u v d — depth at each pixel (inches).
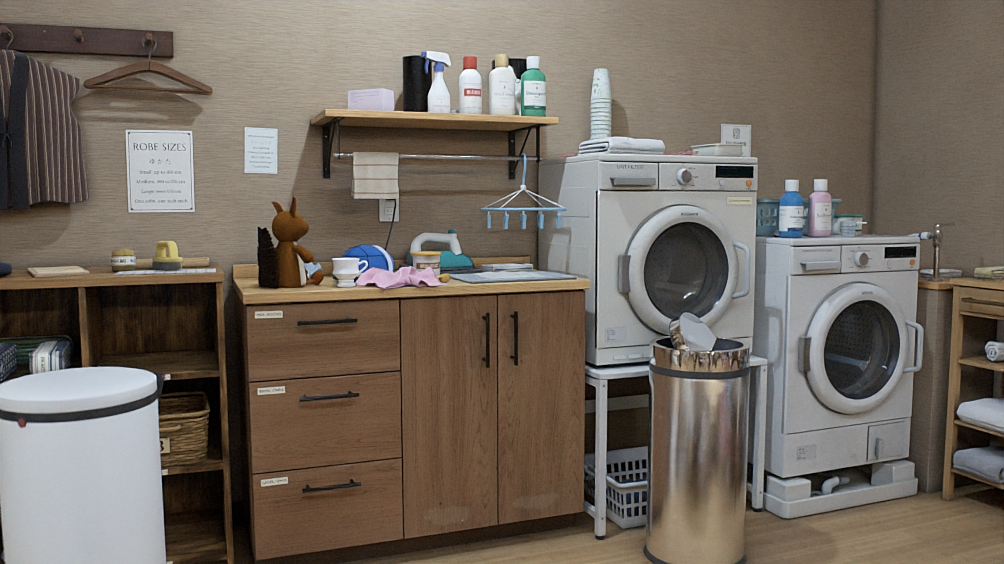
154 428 74.07
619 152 105.67
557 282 101.17
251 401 89.88
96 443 68.25
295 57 107.01
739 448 94.47
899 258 115.73
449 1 113.82
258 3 104.77
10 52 92.81
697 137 130.17
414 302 95.66
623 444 129.94
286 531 92.45
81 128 98.58
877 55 141.93
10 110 92.48
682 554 94.81
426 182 114.81
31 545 67.69
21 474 67.25
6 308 96.54
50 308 98.28
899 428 118.68
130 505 70.79
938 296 117.23
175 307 103.50
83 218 99.50
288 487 92.13
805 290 110.30
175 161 102.73
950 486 116.41
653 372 96.79
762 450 112.90
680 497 94.39
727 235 108.20
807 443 112.79
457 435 98.98
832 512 113.03
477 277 102.15
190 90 100.21
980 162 123.91
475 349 98.89
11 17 94.81
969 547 100.50
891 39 138.88
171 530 99.77
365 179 101.67
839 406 111.99
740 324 112.39
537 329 101.63
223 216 105.44
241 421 105.10
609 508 111.03
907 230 137.47
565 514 108.35
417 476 97.57
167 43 100.63
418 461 97.46
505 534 105.42
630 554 100.18
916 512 112.45
